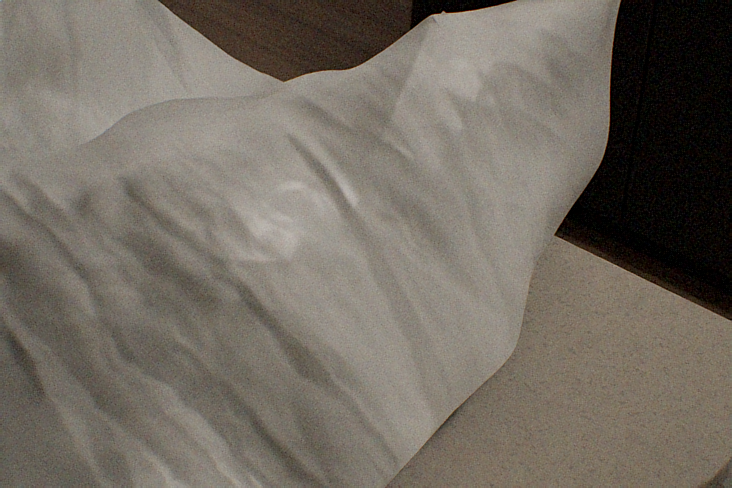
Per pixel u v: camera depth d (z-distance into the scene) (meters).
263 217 0.563
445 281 0.583
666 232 1.997
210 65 0.689
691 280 2.056
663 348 0.639
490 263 0.590
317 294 0.564
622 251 2.088
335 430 0.566
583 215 2.109
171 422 0.556
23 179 0.576
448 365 0.586
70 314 0.556
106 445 0.554
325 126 0.575
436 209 0.581
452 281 0.584
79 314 0.556
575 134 0.629
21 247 0.562
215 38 2.367
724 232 1.949
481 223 0.589
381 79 0.580
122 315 0.556
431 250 0.581
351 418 0.568
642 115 1.937
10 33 0.623
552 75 0.610
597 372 0.629
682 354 0.637
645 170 1.972
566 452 0.601
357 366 0.569
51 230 0.562
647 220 2.005
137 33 0.661
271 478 0.565
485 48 0.593
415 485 0.588
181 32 0.692
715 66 1.851
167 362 0.556
